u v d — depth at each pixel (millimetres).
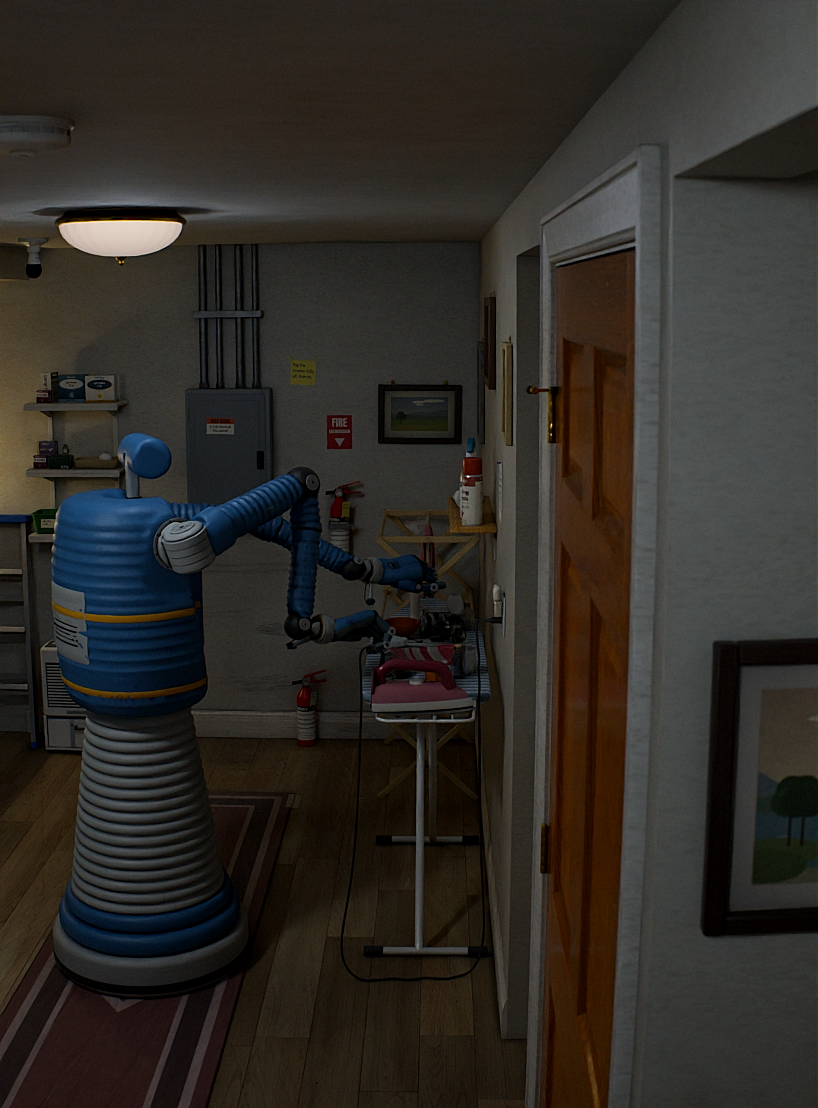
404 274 5655
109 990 3597
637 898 1224
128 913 3630
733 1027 1176
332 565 4171
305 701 5783
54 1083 3157
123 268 5689
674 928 1165
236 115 1683
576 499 1847
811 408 1100
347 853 4657
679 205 1082
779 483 1109
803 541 1115
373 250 5646
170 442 5781
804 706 1126
